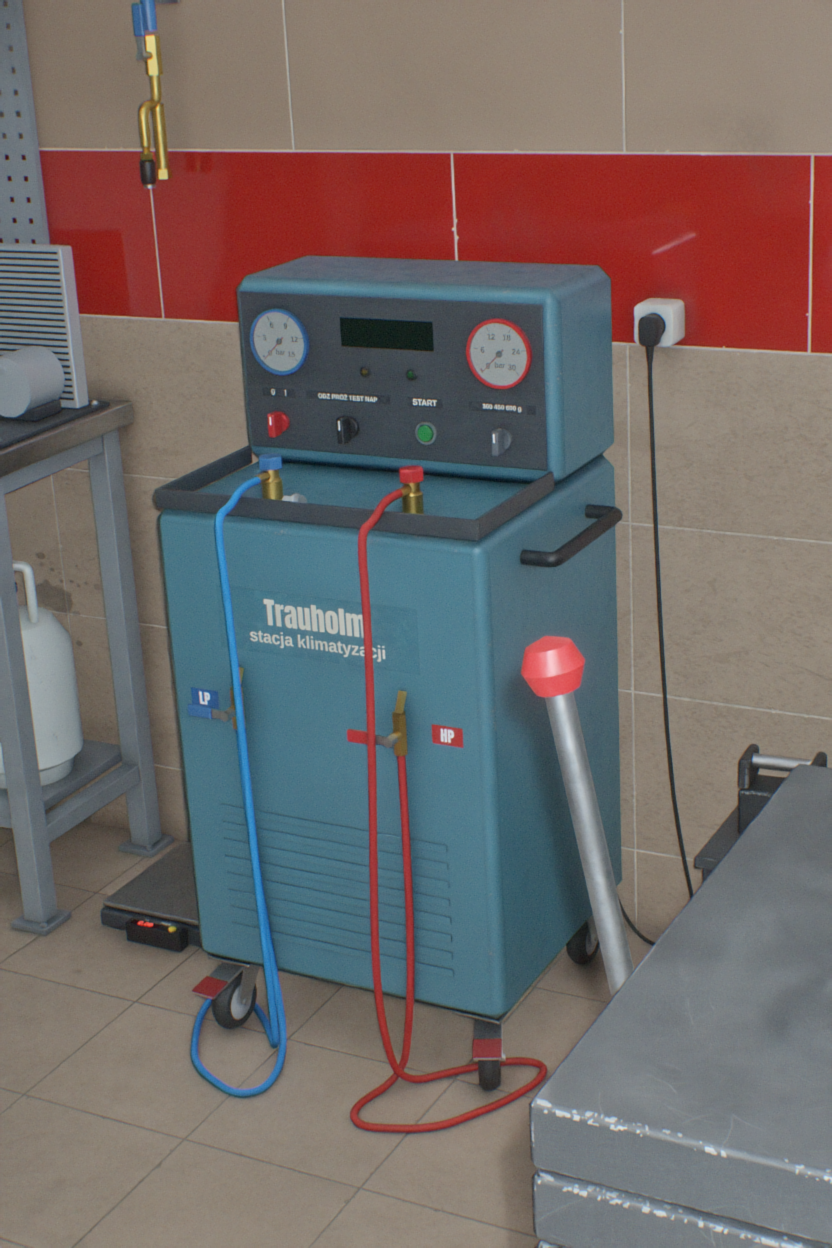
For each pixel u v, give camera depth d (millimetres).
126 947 3555
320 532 2858
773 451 3103
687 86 2975
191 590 2994
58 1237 2777
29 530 3879
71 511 3813
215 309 3504
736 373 3089
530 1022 3245
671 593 3269
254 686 2999
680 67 2971
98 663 3910
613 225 3104
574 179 3109
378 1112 3024
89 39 3441
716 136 2980
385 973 3065
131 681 3790
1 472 3348
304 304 3047
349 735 2880
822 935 1083
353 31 3202
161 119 3368
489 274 3005
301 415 3117
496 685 2824
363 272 3081
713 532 3197
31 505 3855
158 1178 2895
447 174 3208
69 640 3713
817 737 3231
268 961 3086
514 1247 2703
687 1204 923
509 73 3101
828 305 2985
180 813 3939
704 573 3229
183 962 3493
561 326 2883
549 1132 948
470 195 3201
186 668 3050
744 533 3172
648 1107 937
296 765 3011
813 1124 918
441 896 2964
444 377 2974
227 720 2975
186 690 3064
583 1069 971
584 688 3127
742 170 2979
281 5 3247
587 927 3371
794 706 3232
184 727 3091
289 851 3072
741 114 2951
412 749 2900
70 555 3851
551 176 3125
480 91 3134
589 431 3023
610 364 3067
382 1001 3007
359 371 3040
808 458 3080
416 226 3265
